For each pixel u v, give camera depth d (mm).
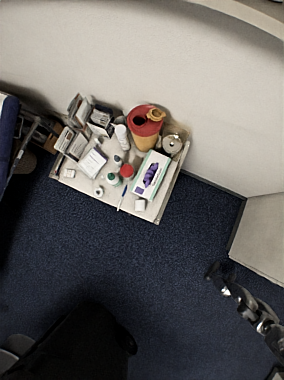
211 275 1351
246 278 1442
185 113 696
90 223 1468
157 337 1351
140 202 799
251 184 1130
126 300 1393
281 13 135
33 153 1496
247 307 757
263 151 693
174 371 1299
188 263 1450
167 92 604
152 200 850
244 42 298
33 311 1335
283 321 1384
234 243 1349
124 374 836
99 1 302
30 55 581
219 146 845
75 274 1407
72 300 1373
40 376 464
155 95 650
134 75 568
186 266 1447
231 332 1368
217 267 1423
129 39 408
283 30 138
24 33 451
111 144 878
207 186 1536
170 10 289
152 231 1476
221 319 1386
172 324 1373
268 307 840
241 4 133
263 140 621
